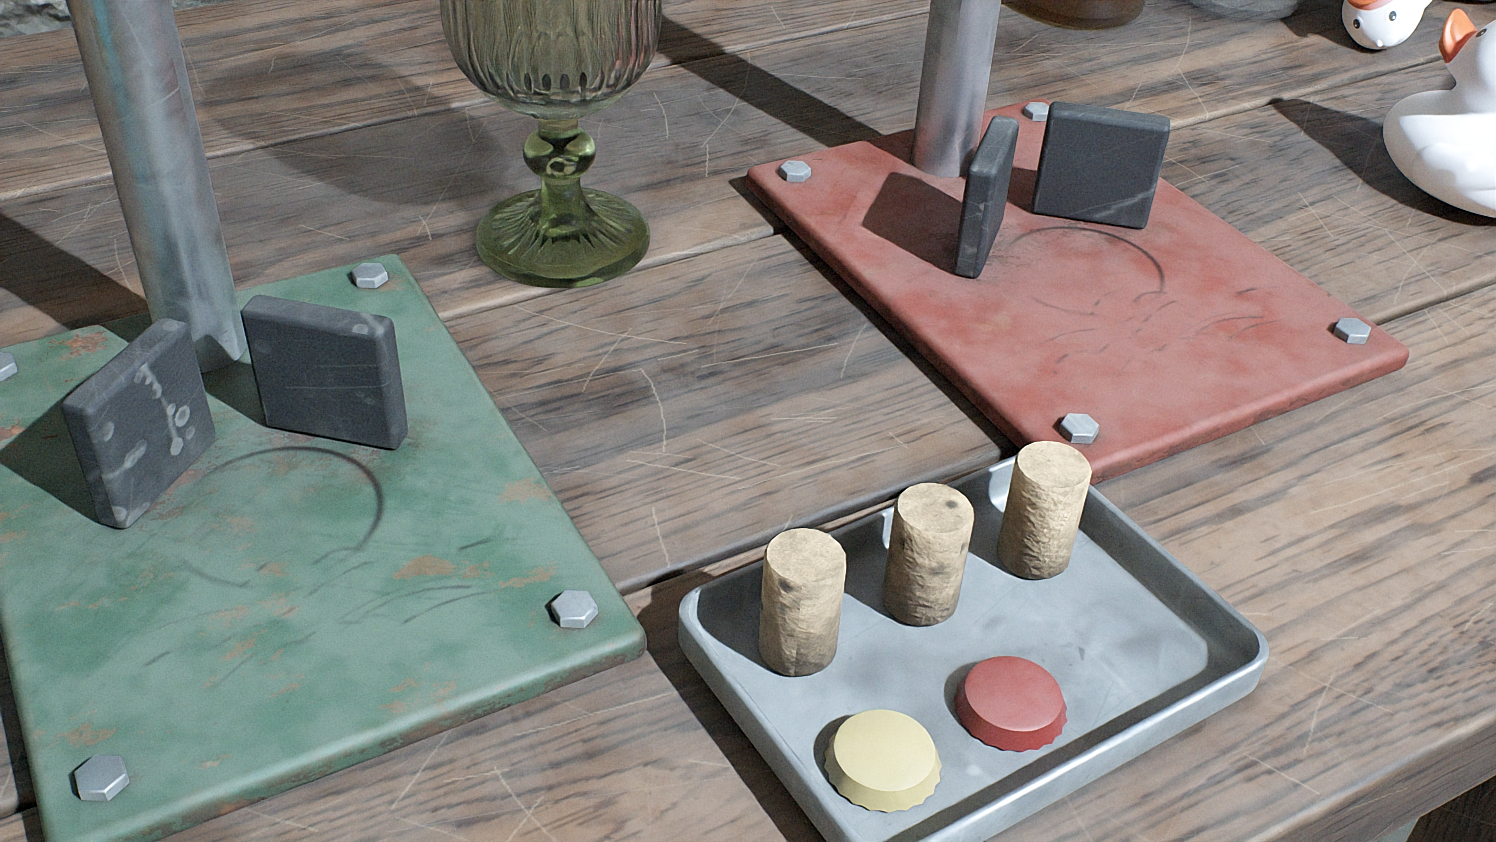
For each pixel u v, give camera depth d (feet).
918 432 1.754
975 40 2.011
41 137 2.213
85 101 2.306
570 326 1.894
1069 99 2.451
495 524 1.541
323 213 2.082
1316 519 1.661
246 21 2.553
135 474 1.496
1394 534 1.647
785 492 1.662
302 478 1.585
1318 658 1.497
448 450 1.630
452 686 1.370
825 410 1.780
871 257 1.971
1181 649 1.482
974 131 2.112
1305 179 2.272
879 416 1.775
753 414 1.769
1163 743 1.404
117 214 2.058
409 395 1.703
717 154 2.259
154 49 1.479
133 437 1.478
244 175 2.154
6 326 1.846
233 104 2.317
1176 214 2.090
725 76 2.466
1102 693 1.433
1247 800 1.356
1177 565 1.507
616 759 1.364
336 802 1.315
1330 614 1.546
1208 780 1.372
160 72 1.496
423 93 2.372
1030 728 1.364
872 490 1.670
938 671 1.446
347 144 2.237
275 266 1.973
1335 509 1.676
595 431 1.732
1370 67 2.594
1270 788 1.368
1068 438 1.686
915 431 1.756
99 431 1.427
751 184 2.144
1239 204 2.204
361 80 2.398
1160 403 1.747
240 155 2.199
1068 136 1.985
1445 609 1.559
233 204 2.091
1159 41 2.644
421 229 2.059
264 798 1.299
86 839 1.229
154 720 1.325
